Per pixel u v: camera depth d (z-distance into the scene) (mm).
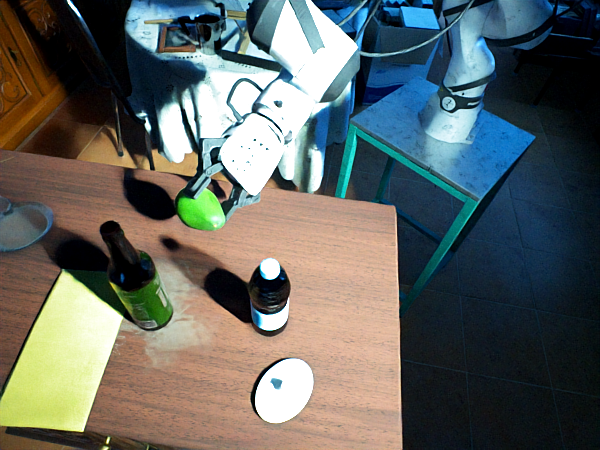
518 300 1620
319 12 530
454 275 1678
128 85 1614
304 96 609
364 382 545
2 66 1800
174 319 583
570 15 2044
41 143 2020
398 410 524
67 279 608
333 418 512
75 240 659
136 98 1474
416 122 1123
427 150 1046
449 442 1260
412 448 1242
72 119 2160
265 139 598
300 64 541
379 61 2197
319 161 1574
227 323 586
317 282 642
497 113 2495
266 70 1227
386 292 639
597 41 2111
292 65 550
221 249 669
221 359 551
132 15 1394
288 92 599
